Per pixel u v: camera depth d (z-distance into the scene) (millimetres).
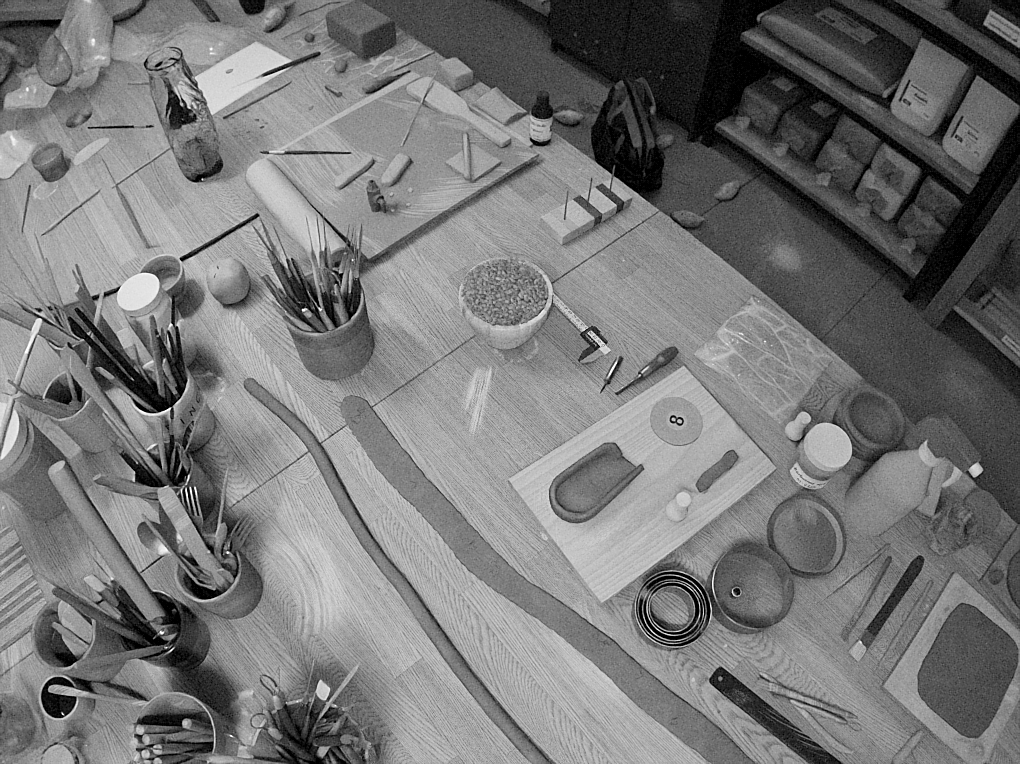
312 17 1619
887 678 823
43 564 892
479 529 945
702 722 807
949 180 1821
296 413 1033
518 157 1300
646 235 1228
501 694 832
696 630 846
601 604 883
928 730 785
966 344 2112
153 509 946
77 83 1458
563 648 863
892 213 2179
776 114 2343
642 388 1064
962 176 1792
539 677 843
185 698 742
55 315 1003
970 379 2039
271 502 958
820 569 915
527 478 966
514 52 2869
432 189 1251
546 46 2900
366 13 1490
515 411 1040
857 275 2251
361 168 1264
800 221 2374
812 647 858
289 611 879
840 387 1071
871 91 1923
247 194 1275
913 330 2135
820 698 822
